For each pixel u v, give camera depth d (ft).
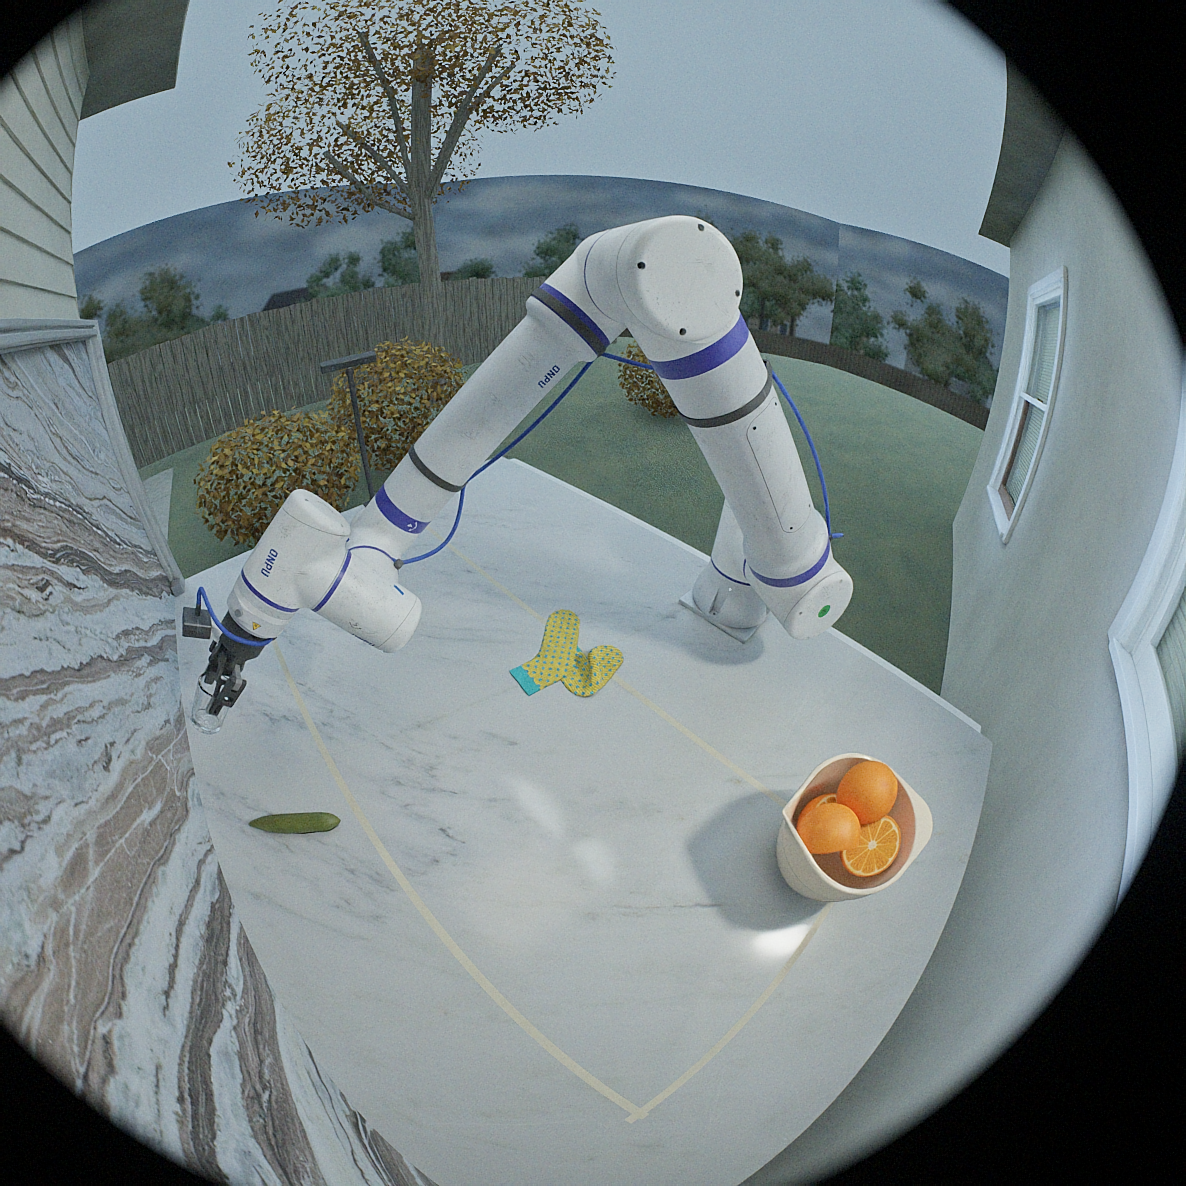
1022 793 1.246
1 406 0.847
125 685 1.647
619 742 2.327
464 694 2.657
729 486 1.813
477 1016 1.114
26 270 1.063
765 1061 0.682
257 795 1.982
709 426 1.573
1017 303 3.829
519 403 1.889
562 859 1.779
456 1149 0.455
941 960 0.845
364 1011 1.080
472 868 1.750
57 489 1.431
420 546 4.027
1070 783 0.700
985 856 1.253
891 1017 0.560
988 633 3.529
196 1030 0.454
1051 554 2.181
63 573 1.330
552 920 1.518
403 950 1.374
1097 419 1.184
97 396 2.328
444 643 3.024
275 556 1.634
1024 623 2.485
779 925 1.295
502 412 1.894
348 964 1.276
